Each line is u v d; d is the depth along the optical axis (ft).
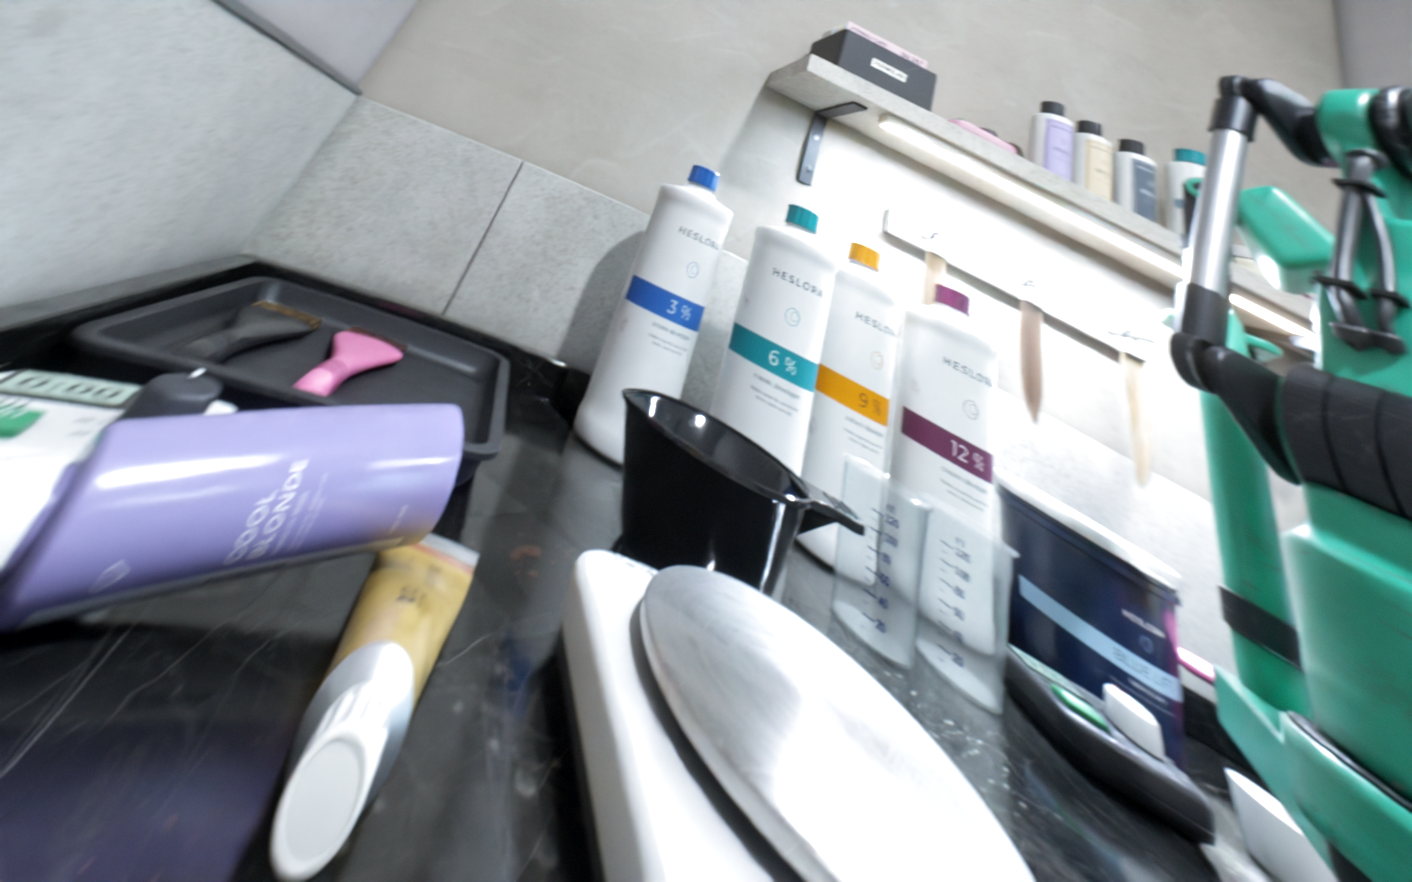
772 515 1.175
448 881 0.605
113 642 0.690
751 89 2.551
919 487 1.879
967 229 2.640
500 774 0.708
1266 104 1.396
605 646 0.773
